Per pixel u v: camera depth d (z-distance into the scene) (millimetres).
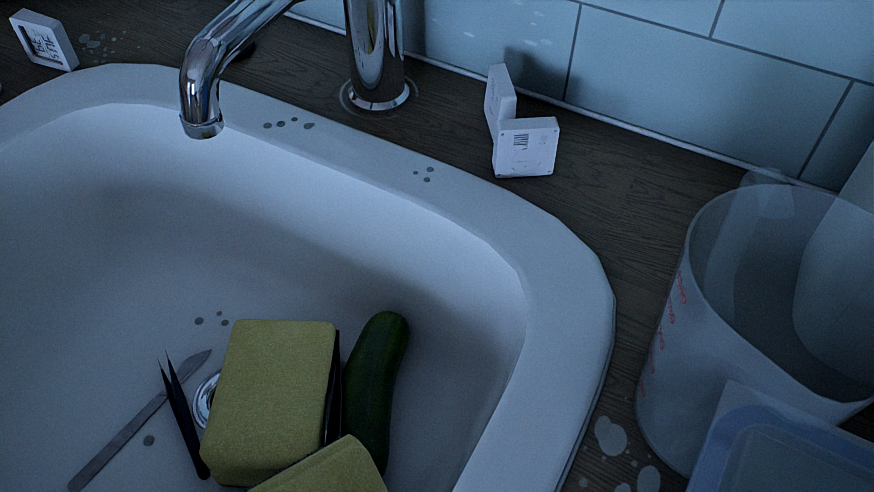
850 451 293
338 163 556
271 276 670
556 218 523
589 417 424
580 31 560
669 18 516
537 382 432
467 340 579
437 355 609
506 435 409
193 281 674
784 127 531
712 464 289
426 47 650
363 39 557
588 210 537
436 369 607
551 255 497
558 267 490
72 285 647
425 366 611
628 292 488
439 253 551
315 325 585
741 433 300
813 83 497
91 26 692
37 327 623
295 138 574
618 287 490
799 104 513
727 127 555
